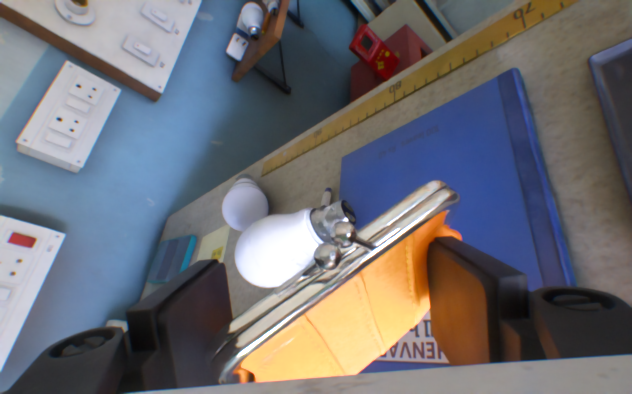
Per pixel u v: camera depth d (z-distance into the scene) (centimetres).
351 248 8.0
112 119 67.8
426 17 131.6
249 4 83.5
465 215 18.6
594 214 15.0
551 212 15.4
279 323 7.3
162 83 72.4
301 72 113.1
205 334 8.1
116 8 69.7
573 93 17.6
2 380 48.4
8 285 48.2
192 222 55.8
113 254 61.9
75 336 6.0
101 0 67.9
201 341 7.8
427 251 9.7
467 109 21.3
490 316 6.2
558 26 19.8
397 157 24.3
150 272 59.6
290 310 7.4
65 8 61.7
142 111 72.5
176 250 53.5
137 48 69.2
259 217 34.6
